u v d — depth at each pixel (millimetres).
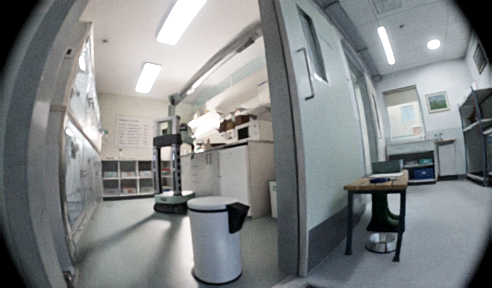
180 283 734
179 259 1001
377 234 971
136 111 3894
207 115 3580
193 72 3233
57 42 258
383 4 1348
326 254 894
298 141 816
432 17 1168
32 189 224
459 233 587
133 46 2127
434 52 1887
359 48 2247
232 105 3261
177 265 920
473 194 1029
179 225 1751
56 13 215
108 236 1230
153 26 1832
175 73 3174
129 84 3254
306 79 903
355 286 588
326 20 1501
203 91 4174
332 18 1833
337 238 1006
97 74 2561
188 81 3579
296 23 959
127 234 1352
